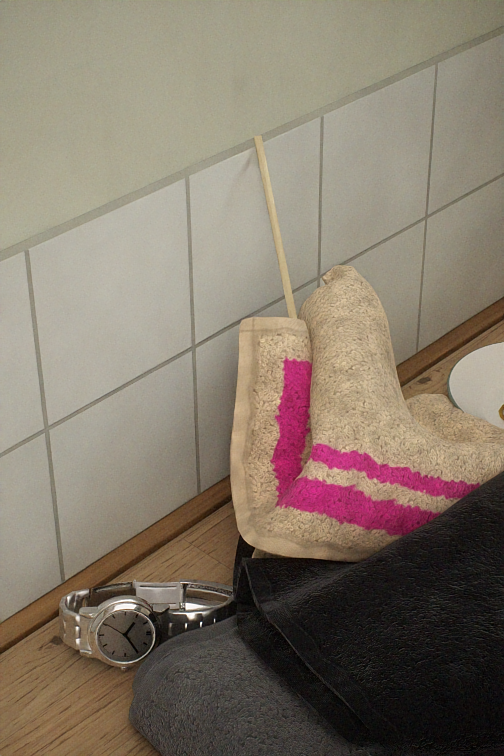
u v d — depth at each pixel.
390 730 0.582
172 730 0.622
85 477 0.711
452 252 0.896
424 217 0.855
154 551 0.760
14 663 0.686
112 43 0.623
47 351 0.655
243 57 0.691
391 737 0.582
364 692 0.592
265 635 0.646
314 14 0.718
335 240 0.794
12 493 0.675
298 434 0.711
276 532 0.653
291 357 0.706
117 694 0.668
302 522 0.650
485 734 0.584
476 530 0.649
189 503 0.787
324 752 0.601
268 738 0.604
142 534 0.765
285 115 0.732
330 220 0.783
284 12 0.700
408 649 0.602
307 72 0.732
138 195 0.664
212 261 0.720
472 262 0.920
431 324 0.911
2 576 0.694
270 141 0.717
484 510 0.657
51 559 0.717
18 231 0.625
